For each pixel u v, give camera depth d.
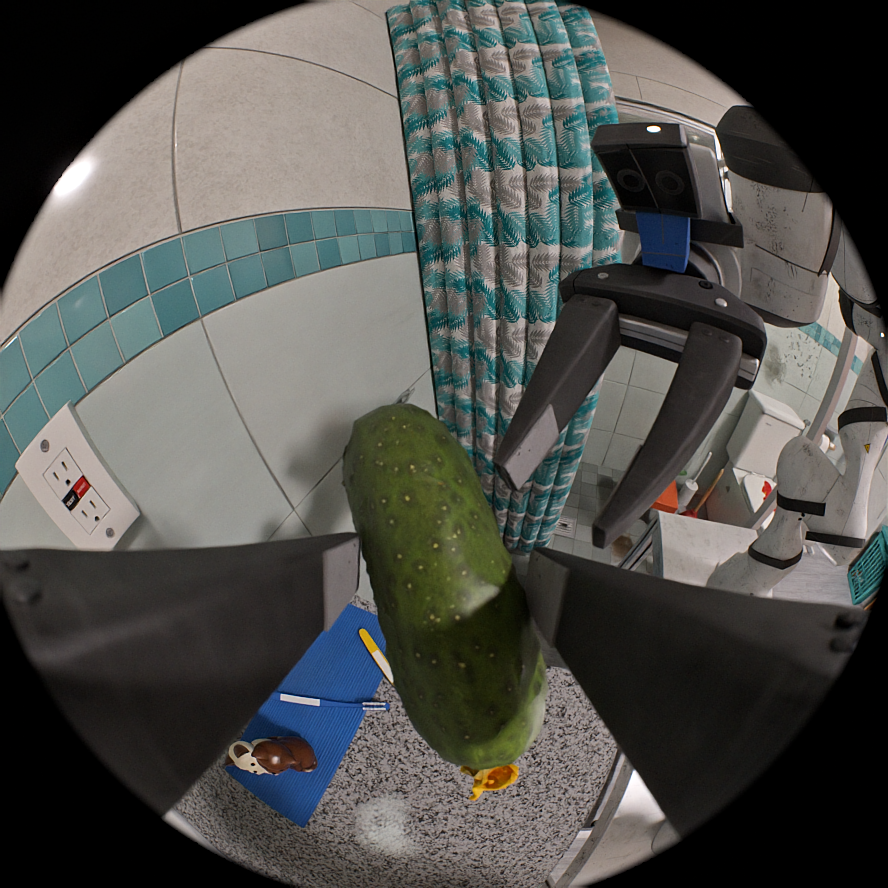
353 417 0.497
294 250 0.285
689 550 0.472
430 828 0.101
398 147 0.357
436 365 0.722
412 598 0.067
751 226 0.064
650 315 0.101
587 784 0.121
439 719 0.051
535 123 0.251
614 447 1.457
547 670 0.252
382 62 0.177
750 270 0.089
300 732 0.193
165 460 0.204
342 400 0.460
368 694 0.243
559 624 0.059
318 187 0.268
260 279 0.258
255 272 0.248
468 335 0.623
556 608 0.061
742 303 0.064
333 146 0.246
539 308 0.508
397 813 0.119
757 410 0.765
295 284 0.308
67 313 0.066
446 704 0.052
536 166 0.317
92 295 0.086
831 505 0.110
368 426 0.098
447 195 0.416
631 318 0.109
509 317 0.546
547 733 0.190
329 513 0.483
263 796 0.101
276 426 0.344
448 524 0.075
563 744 0.174
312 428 0.409
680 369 0.075
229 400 0.270
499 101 0.233
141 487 0.178
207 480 0.258
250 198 0.194
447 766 0.172
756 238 0.067
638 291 0.098
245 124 0.120
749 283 0.097
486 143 0.316
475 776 0.051
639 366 1.129
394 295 0.517
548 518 0.917
